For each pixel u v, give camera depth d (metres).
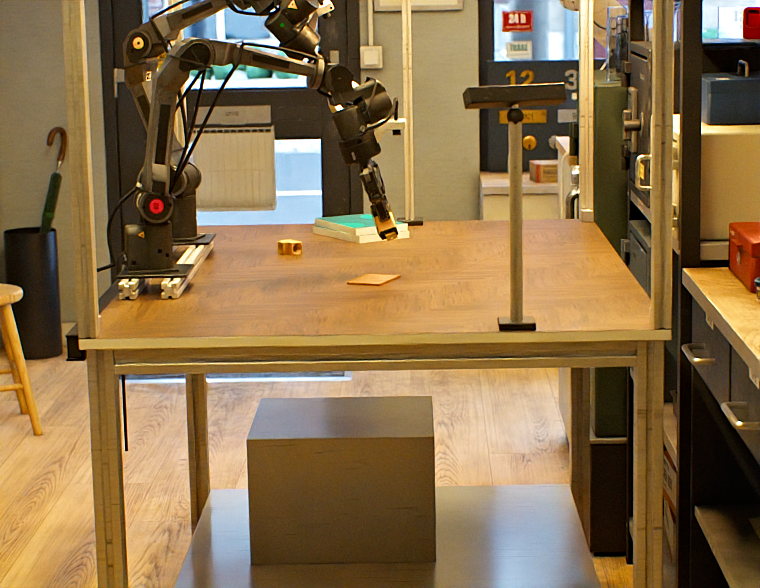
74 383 6.600
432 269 3.599
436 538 3.971
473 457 5.506
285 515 3.802
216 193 7.162
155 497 5.156
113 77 7.084
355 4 7.013
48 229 7.060
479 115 7.159
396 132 3.484
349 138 3.479
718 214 3.490
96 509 3.051
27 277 6.956
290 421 3.916
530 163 6.878
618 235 4.433
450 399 6.243
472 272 3.555
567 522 4.066
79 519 4.964
